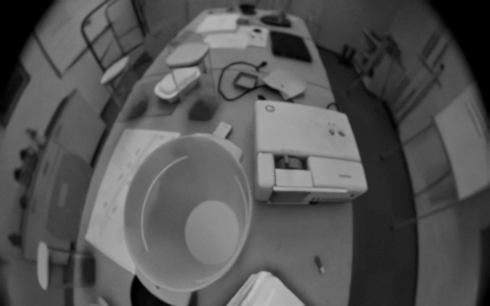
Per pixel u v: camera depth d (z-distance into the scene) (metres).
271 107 0.362
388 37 0.618
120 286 0.344
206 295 0.349
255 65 0.574
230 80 0.541
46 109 0.542
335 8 1.134
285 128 0.344
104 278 0.346
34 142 0.464
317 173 0.315
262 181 0.309
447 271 0.464
